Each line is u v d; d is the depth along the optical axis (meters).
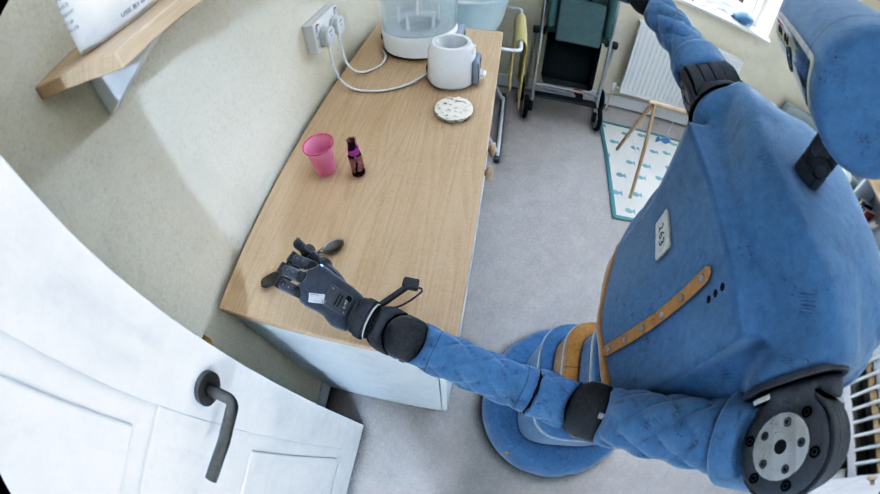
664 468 1.145
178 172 0.503
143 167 0.418
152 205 0.453
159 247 0.481
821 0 0.127
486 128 0.882
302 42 0.802
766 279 0.256
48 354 0.160
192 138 0.520
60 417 0.162
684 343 0.360
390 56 1.076
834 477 0.820
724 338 0.275
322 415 0.859
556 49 1.945
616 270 0.617
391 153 0.837
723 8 1.469
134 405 0.271
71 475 0.156
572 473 1.084
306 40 0.807
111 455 0.217
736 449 0.225
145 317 0.294
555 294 1.587
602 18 1.596
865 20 0.083
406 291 0.659
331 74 1.012
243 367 0.499
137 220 0.423
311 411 0.786
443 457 1.237
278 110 0.783
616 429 0.389
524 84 2.166
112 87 0.281
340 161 0.827
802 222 0.215
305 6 0.758
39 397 0.143
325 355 0.804
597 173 1.964
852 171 0.139
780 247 0.239
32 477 0.113
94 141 0.308
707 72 0.407
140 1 0.196
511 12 1.913
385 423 1.305
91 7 0.154
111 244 0.371
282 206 0.762
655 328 0.438
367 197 0.770
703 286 0.337
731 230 0.302
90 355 0.212
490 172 0.937
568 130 2.150
